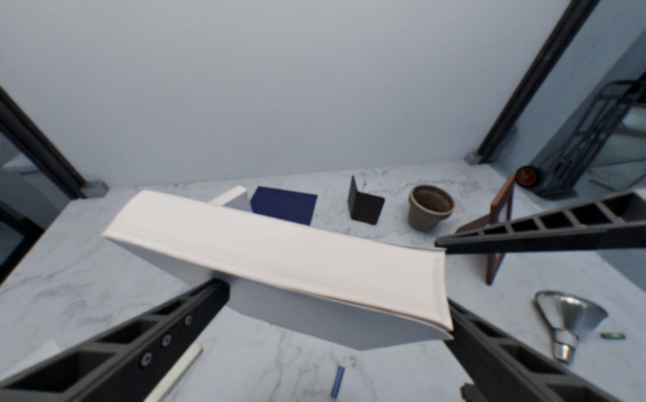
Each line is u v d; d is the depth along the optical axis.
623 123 3.119
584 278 0.538
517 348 0.060
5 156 1.000
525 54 0.636
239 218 0.089
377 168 0.815
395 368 0.390
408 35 0.542
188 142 0.616
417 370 0.390
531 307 0.480
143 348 0.051
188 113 0.564
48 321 0.413
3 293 0.443
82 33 0.427
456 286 0.505
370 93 0.624
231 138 0.633
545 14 0.572
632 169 2.358
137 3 0.414
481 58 0.618
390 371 0.387
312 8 0.470
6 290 0.447
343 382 0.373
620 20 1.420
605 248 0.107
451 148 0.833
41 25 0.409
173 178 0.685
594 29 1.532
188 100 0.544
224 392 0.356
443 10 0.521
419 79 0.624
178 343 0.063
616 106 1.629
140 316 0.062
